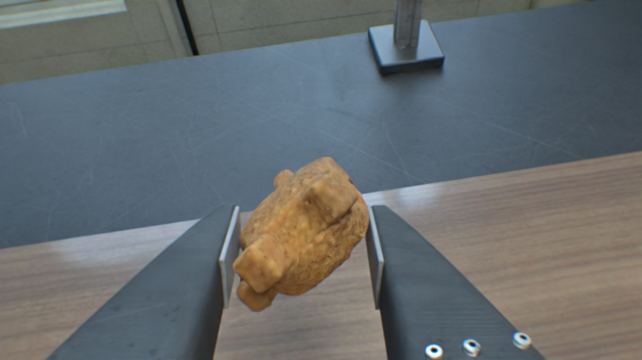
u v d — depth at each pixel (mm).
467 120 414
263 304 150
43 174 407
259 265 120
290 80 459
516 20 494
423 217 354
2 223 379
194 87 462
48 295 334
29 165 414
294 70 468
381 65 447
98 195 390
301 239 127
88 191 393
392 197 366
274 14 955
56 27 915
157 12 919
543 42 470
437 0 977
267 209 133
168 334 95
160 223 369
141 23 932
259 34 986
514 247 334
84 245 357
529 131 402
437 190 368
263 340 306
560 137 396
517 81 439
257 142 414
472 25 493
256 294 150
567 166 374
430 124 414
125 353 90
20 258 354
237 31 974
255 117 432
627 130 396
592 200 353
